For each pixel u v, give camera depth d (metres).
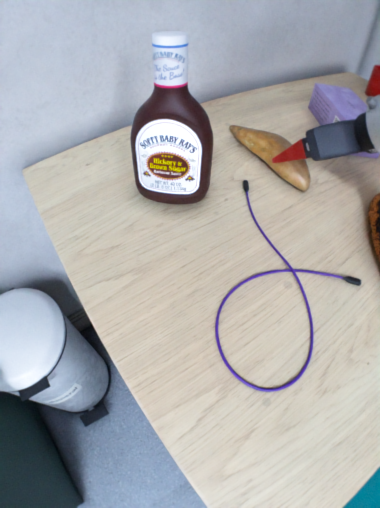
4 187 0.532
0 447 0.548
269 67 0.689
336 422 0.258
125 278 0.367
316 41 0.694
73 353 0.643
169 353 0.311
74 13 0.371
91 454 0.836
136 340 0.320
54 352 0.558
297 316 0.332
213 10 0.488
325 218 0.422
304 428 0.258
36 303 0.608
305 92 0.699
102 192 0.460
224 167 0.492
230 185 0.464
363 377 0.284
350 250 0.387
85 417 0.869
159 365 0.304
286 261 0.371
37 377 0.529
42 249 0.715
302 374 0.292
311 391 0.280
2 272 0.682
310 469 0.234
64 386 0.644
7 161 0.498
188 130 0.334
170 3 0.437
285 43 0.648
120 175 0.484
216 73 0.621
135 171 0.405
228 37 0.557
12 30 0.338
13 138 0.473
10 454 0.567
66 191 0.465
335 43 0.738
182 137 0.341
